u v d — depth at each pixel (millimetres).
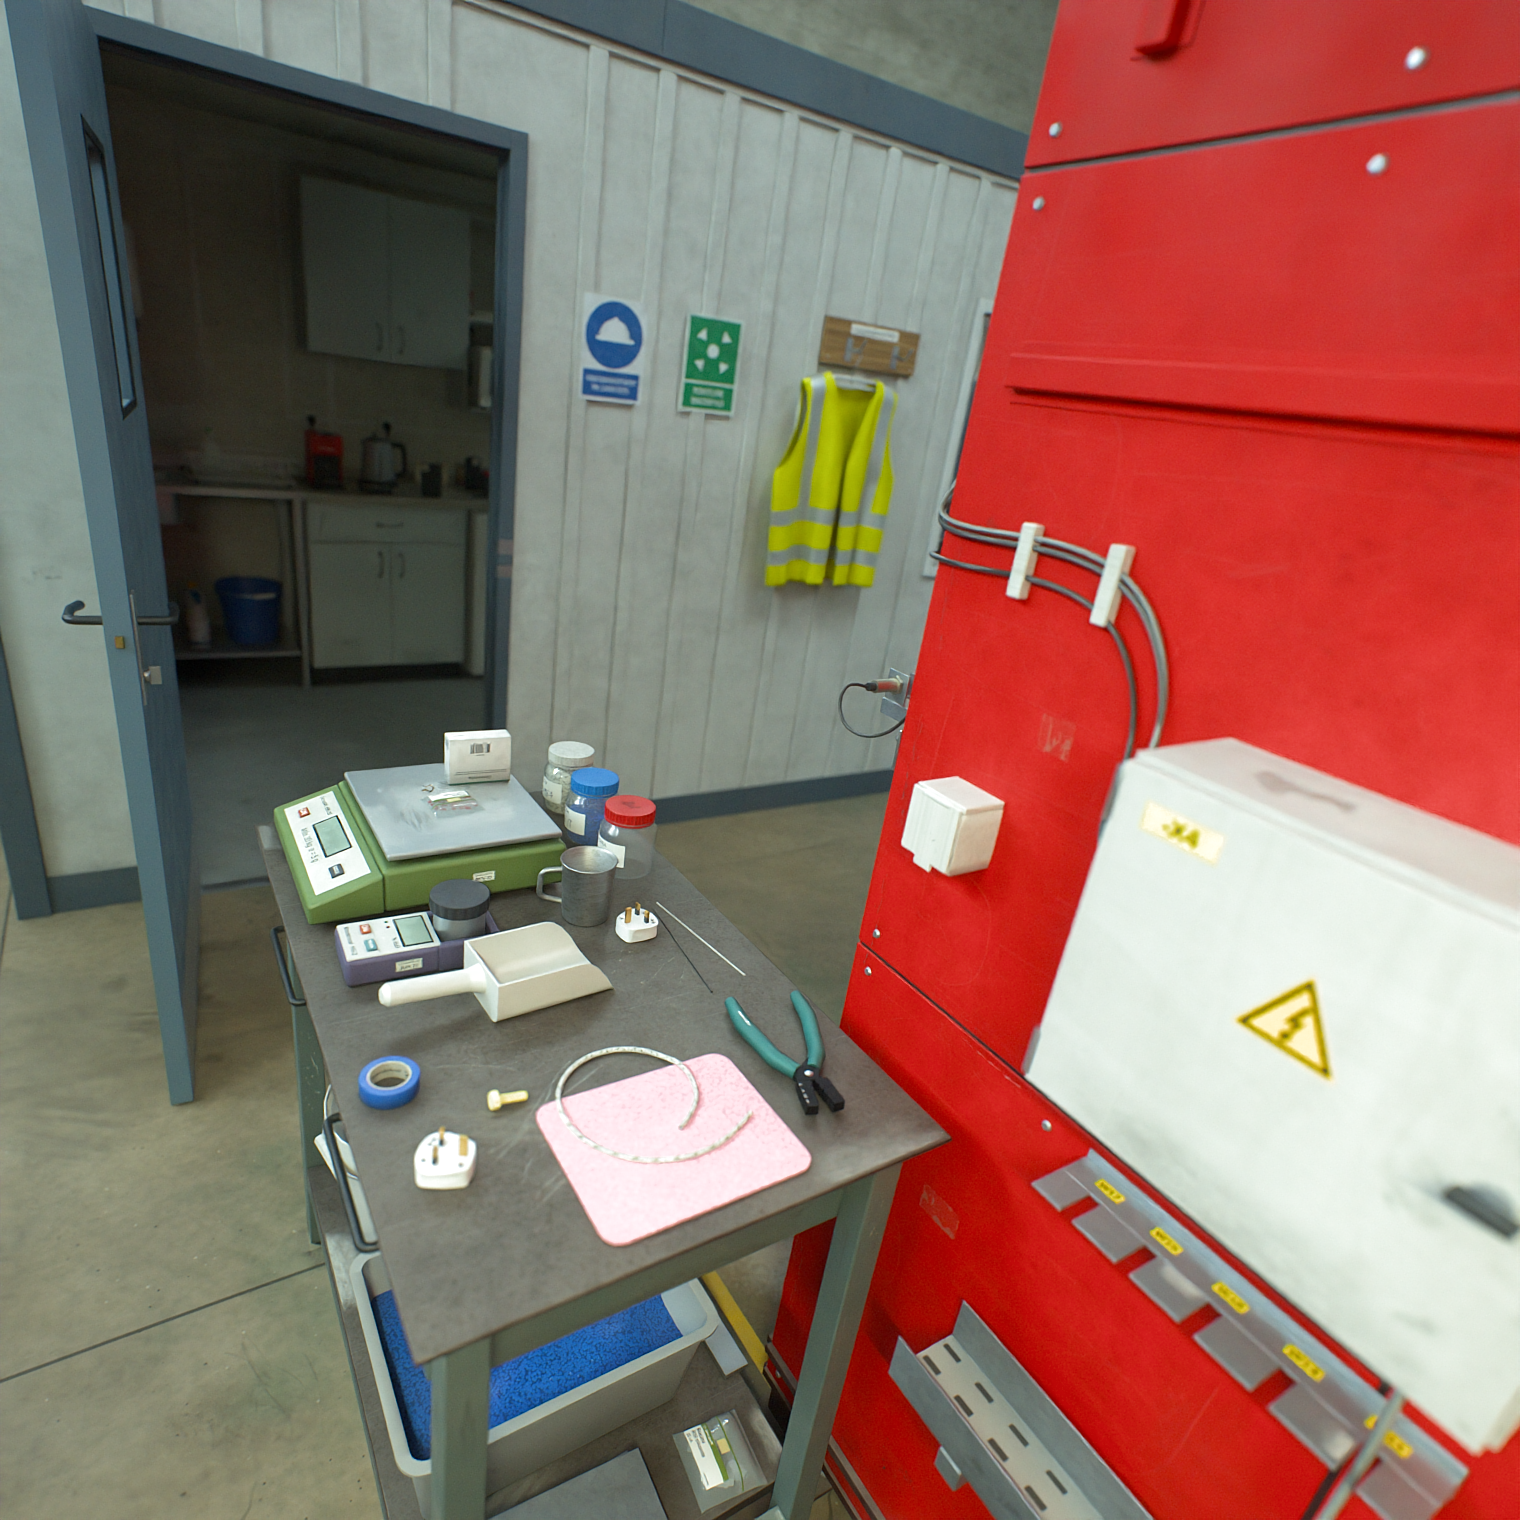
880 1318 1220
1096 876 699
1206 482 735
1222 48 693
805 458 3081
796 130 2709
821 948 2843
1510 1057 493
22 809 2362
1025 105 5810
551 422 2691
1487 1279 514
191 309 3996
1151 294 757
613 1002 1112
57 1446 1359
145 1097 1965
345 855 1229
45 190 1299
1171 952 653
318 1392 1466
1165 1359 856
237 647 4197
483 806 1344
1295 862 574
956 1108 1055
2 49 1852
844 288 3006
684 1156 893
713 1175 882
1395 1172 546
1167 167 736
